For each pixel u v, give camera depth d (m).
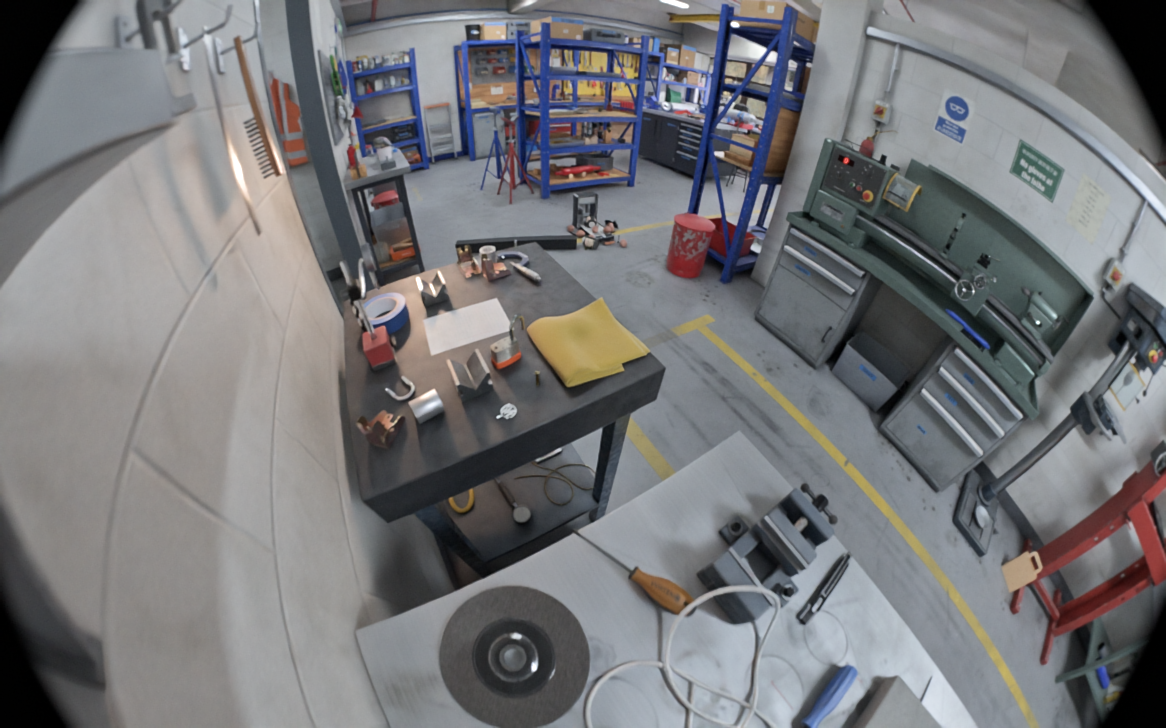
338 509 0.463
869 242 1.577
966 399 1.034
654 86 6.049
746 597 0.323
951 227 1.158
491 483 1.143
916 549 1.095
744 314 2.260
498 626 0.341
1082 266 0.484
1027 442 0.973
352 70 3.324
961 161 0.960
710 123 2.001
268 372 0.382
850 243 1.506
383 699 0.262
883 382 1.584
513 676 0.299
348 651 0.276
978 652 0.633
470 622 0.341
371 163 2.004
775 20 1.210
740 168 5.725
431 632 0.332
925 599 0.919
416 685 0.283
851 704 0.246
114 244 0.100
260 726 0.097
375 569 0.491
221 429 0.235
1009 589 0.774
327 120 1.323
